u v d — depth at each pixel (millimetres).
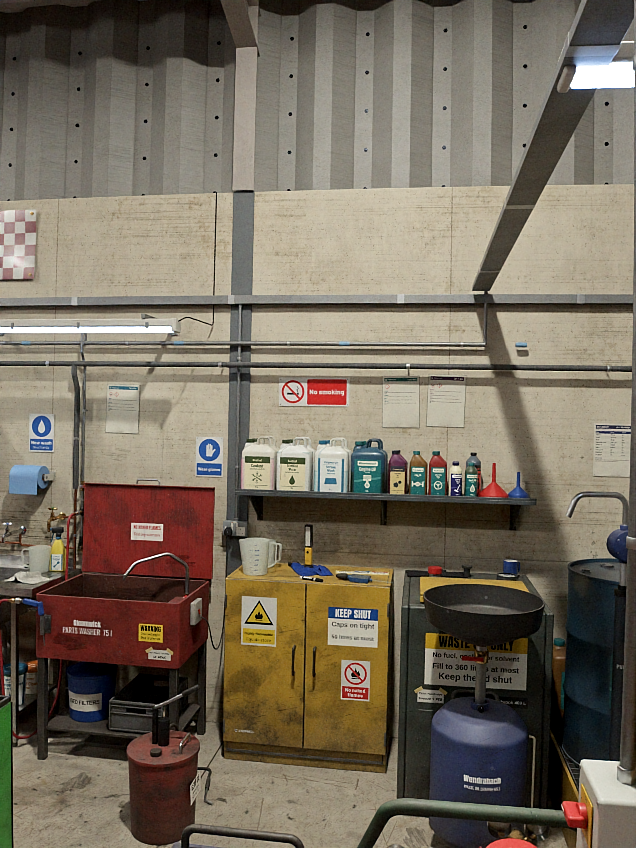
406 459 3916
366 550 3948
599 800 788
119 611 3476
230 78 4145
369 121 4066
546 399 3809
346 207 3963
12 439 4252
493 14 3885
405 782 3121
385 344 3879
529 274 3822
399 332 3923
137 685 3880
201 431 4083
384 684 3481
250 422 4041
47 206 4221
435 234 3893
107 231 4166
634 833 777
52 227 4216
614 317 3759
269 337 4027
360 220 3952
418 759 3105
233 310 4043
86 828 2957
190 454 4092
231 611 3591
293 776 3465
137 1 4257
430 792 2819
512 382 3834
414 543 3910
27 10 4322
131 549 4029
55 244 4213
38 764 3502
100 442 4171
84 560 4067
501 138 3915
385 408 3928
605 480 3765
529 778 3042
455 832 2664
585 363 3781
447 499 3596
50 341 4163
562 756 3110
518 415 3830
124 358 4151
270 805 3190
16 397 4248
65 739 3793
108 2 4205
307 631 3535
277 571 3786
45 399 4221
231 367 3980
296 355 4005
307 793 3304
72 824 2983
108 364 4067
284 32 4136
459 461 3875
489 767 2624
